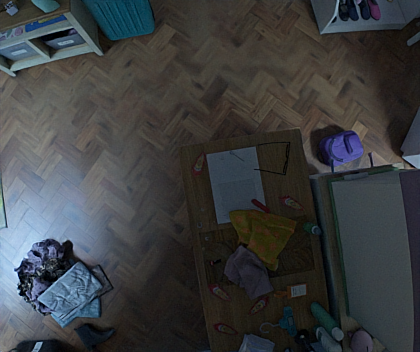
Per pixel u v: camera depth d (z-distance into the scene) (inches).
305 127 71.59
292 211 41.49
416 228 22.21
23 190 70.68
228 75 72.28
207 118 71.69
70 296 65.50
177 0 73.43
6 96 72.05
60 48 68.26
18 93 72.08
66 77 72.28
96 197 70.61
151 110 71.79
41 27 56.91
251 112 71.78
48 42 63.55
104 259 69.79
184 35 72.87
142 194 70.66
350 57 72.63
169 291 69.40
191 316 69.06
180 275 69.61
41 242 68.41
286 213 41.48
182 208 70.48
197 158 41.81
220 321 40.63
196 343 68.67
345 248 37.52
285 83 72.19
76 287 65.73
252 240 39.73
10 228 70.14
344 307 39.14
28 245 69.92
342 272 39.08
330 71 72.40
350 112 71.82
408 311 24.26
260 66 72.43
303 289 40.61
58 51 68.73
